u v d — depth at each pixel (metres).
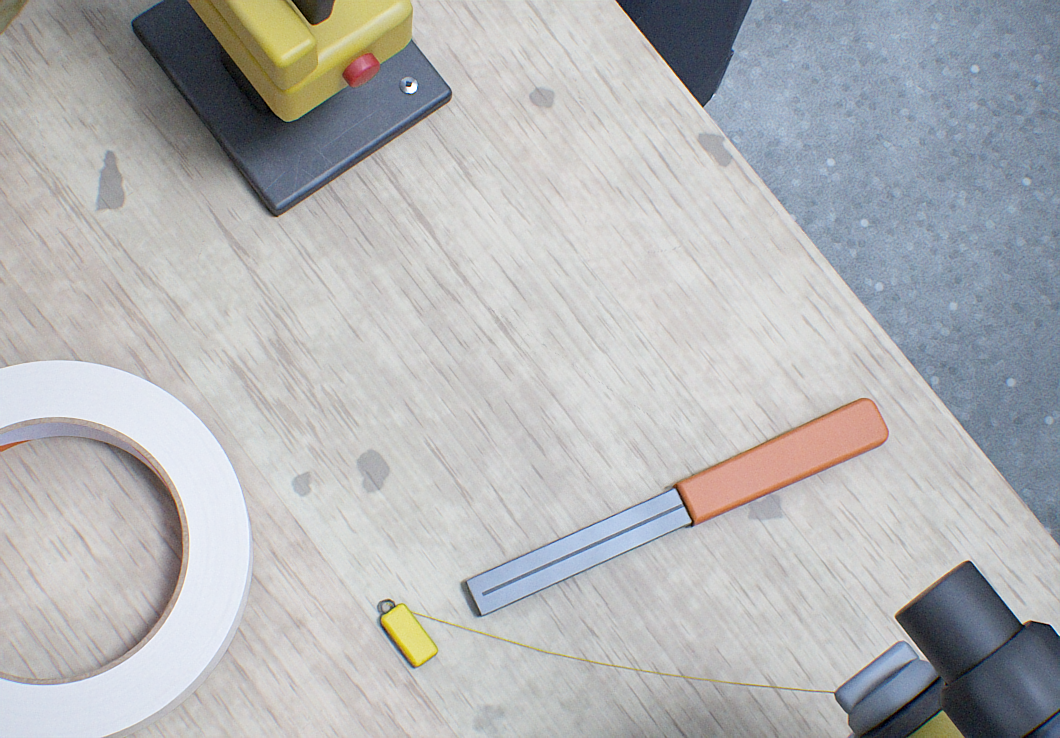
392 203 0.673
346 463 0.651
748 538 0.655
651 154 0.684
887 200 1.480
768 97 1.493
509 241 0.673
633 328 0.669
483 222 0.674
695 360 0.668
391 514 0.648
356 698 0.633
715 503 0.648
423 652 0.633
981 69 1.511
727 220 0.680
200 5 0.609
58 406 0.630
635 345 0.667
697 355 0.668
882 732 0.519
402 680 0.635
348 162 0.668
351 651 0.636
